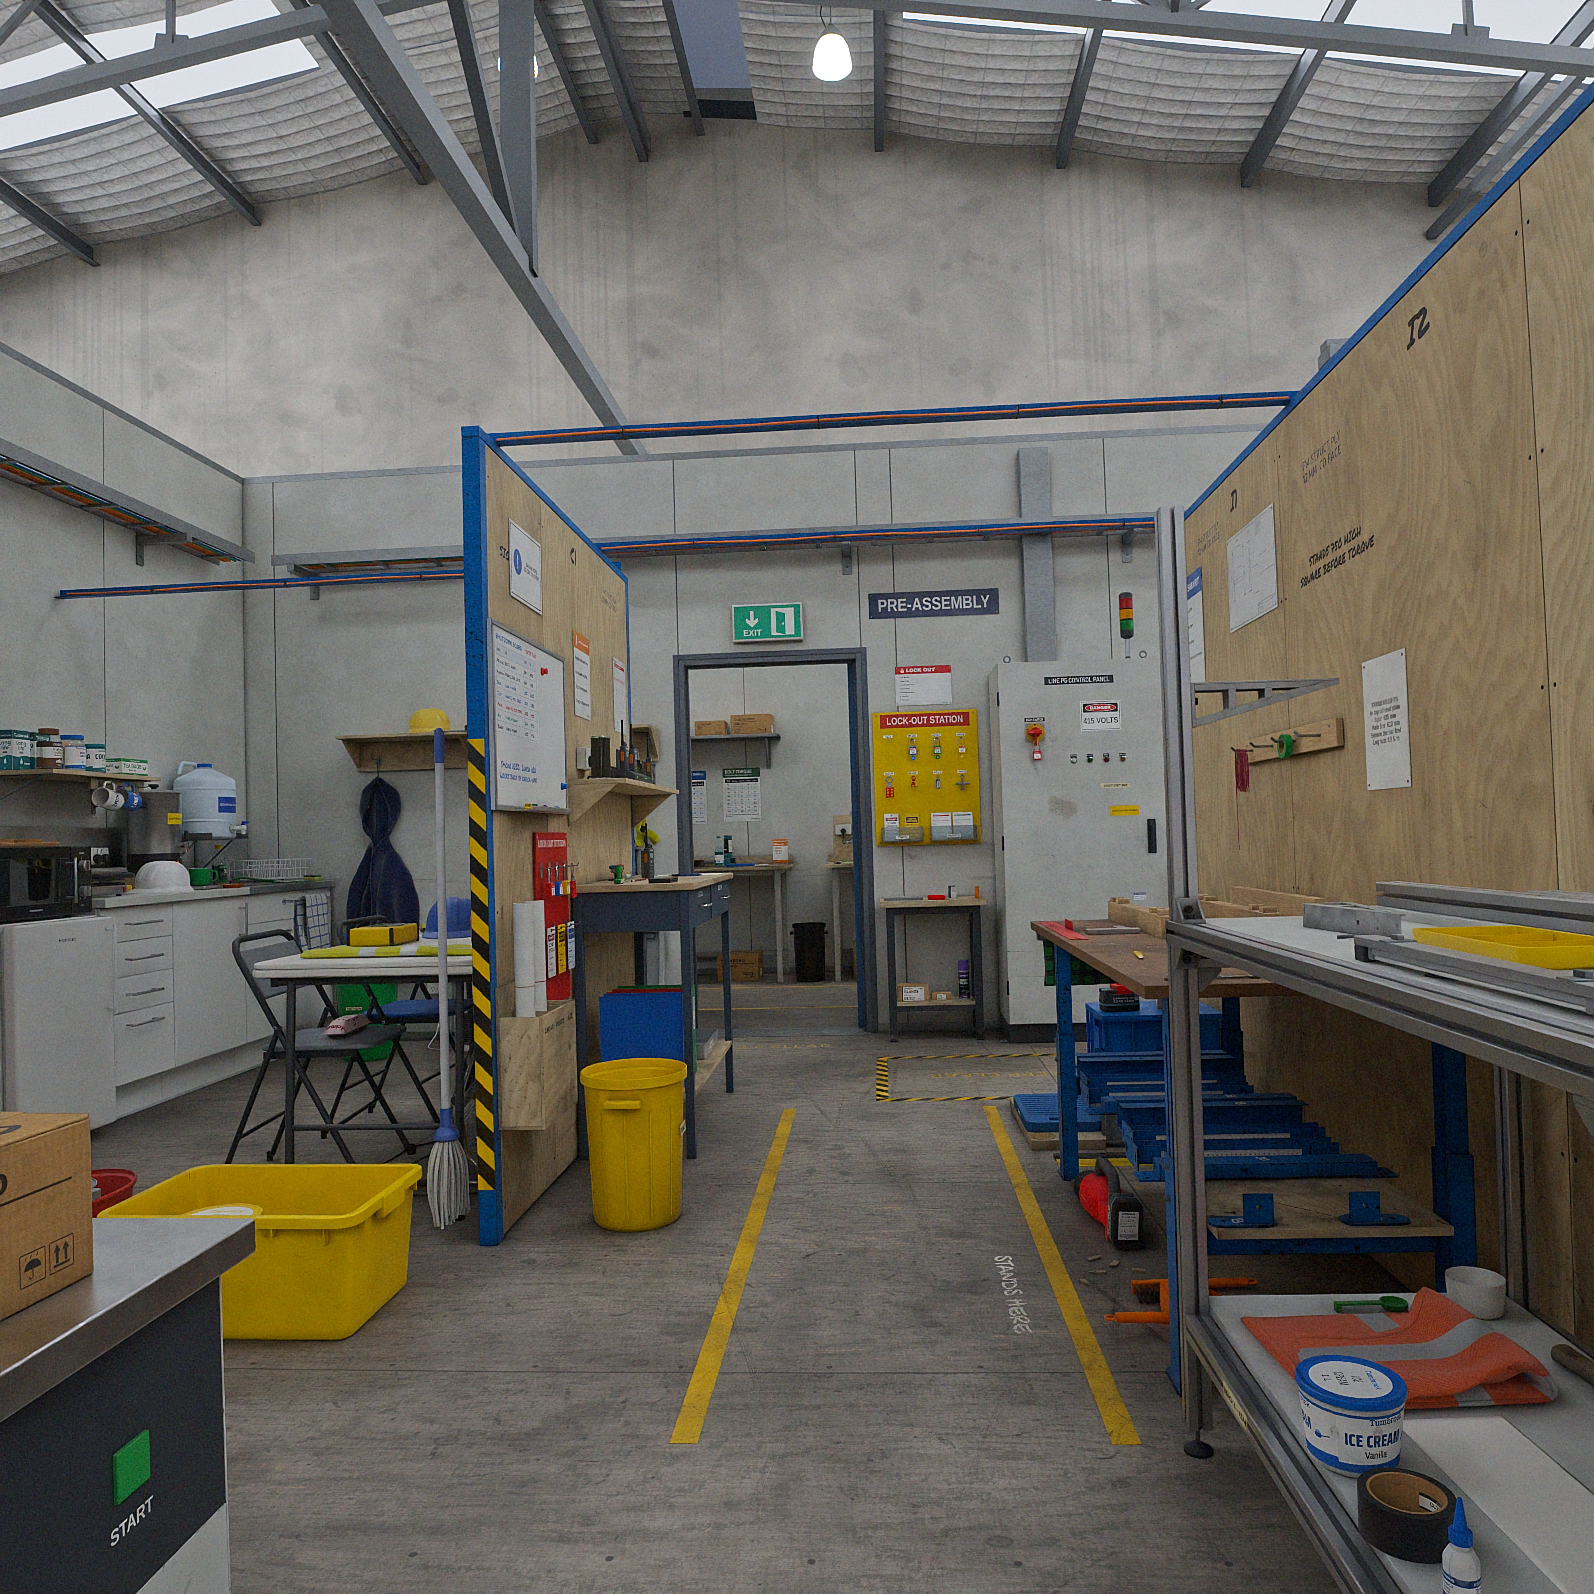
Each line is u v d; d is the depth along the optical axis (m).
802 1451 1.901
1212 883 3.830
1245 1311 1.815
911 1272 2.673
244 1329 2.388
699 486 6.091
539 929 3.115
